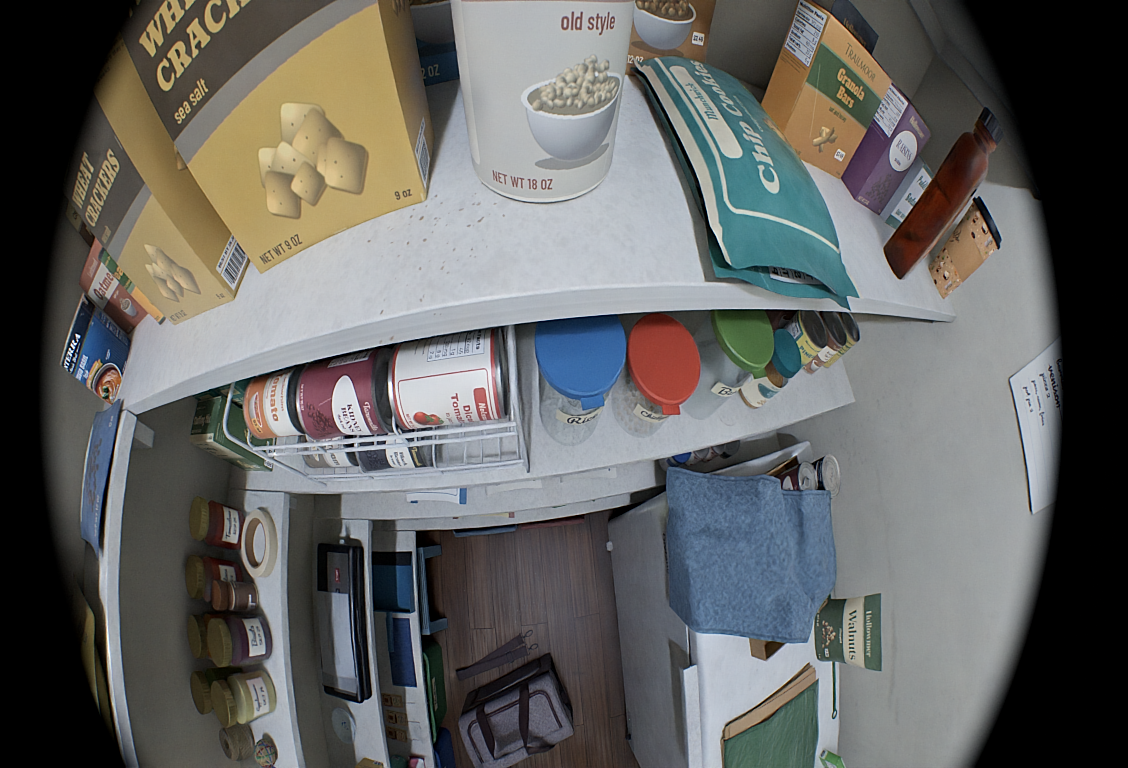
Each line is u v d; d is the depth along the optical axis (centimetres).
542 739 84.3
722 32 25.1
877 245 19.3
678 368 37.1
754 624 44.8
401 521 106.9
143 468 17.7
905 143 13.0
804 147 21.0
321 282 14.1
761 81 29.5
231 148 7.8
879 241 19.8
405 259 14.4
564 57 9.5
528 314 14.9
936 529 23.9
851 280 12.9
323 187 12.6
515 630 120.5
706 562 53.7
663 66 18.2
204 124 5.8
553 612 123.8
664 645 67.7
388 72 9.6
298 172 11.2
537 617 122.9
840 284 12.8
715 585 51.9
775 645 44.3
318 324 13.1
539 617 122.9
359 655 56.4
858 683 36.9
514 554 132.3
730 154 13.1
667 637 66.0
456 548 132.0
